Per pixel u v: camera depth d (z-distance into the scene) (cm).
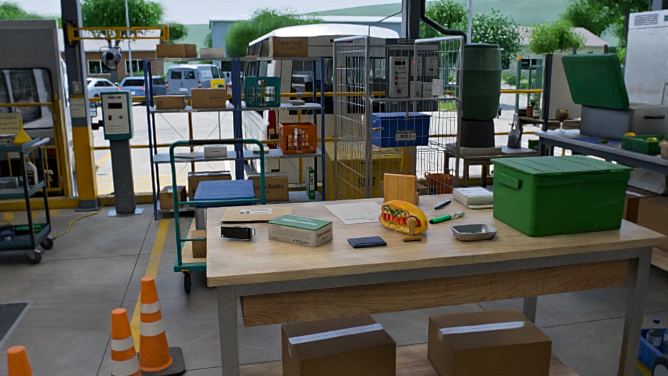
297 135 540.4
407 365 232.9
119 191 540.5
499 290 178.9
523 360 211.7
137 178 1039.7
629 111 405.0
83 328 308.3
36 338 296.3
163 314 326.3
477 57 574.9
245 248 173.6
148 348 260.8
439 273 169.8
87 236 474.3
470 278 175.5
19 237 417.4
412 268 163.5
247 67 1114.6
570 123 602.8
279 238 180.0
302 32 670.9
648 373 257.8
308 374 190.3
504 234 186.0
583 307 331.6
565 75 473.3
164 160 515.0
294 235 176.9
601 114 434.1
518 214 188.2
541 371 214.2
